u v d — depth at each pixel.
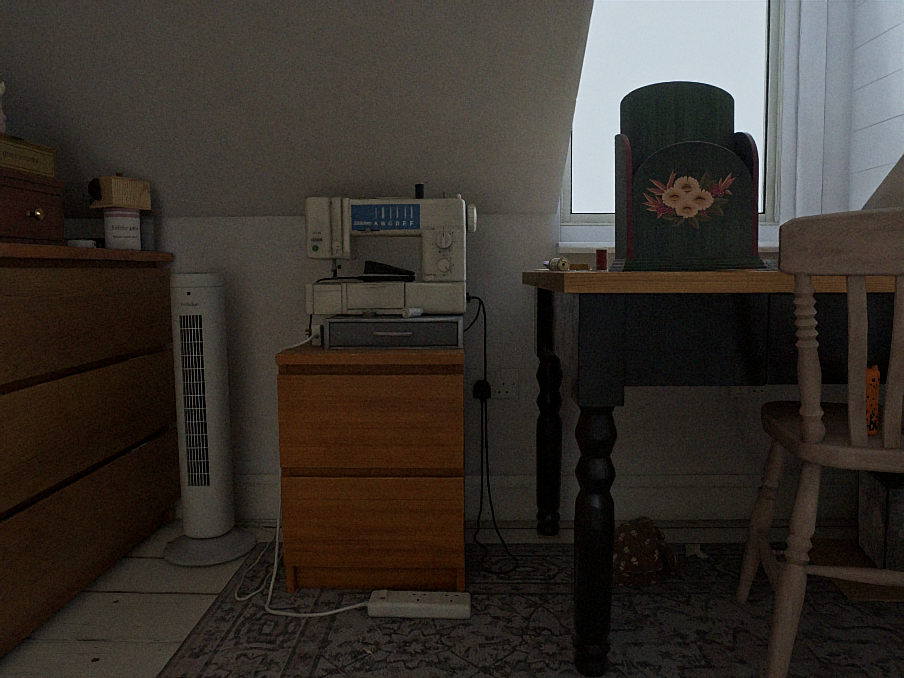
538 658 1.219
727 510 1.901
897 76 1.646
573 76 1.446
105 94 1.492
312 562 1.441
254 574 1.566
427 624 1.342
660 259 1.133
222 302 1.661
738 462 1.906
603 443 1.111
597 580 1.134
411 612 1.359
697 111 1.189
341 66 1.427
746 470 1.907
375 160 1.674
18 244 1.198
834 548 1.668
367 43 1.377
